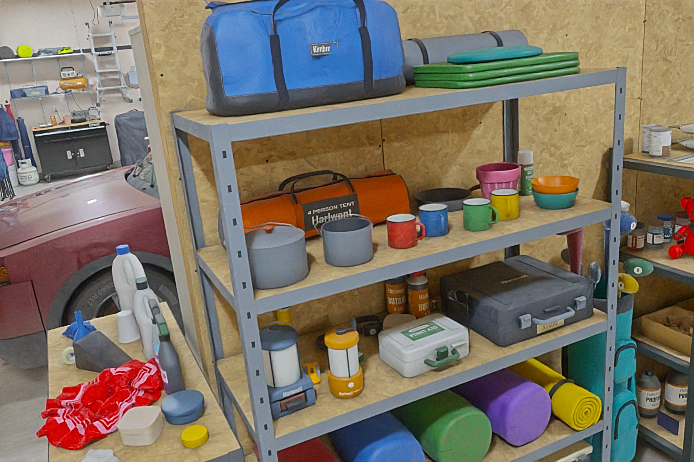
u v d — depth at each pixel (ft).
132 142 35.131
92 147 35.426
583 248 8.445
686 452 8.018
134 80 36.878
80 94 36.072
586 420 6.701
